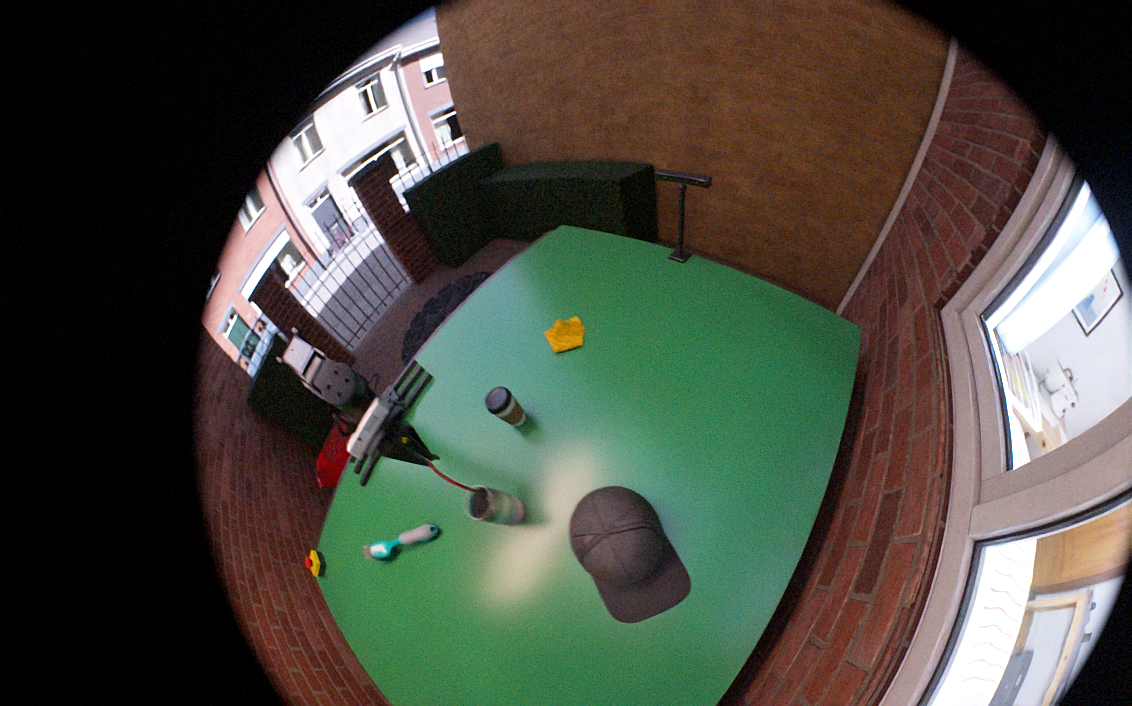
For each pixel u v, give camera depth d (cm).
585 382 67.0
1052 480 11.7
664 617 46.2
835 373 68.8
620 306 77.7
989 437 27.9
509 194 173.2
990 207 22.5
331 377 19.5
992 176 17.6
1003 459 23.7
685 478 57.6
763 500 55.6
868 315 105.3
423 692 31.2
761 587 48.3
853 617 36.0
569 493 56.1
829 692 27.4
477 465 58.0
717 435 61.5
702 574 49.7
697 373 68.1
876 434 63.6
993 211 21.8
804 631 46.9
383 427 29.5
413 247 182.6
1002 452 24.2
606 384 66.8
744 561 50.6
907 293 68.6
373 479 54.7
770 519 54.0
